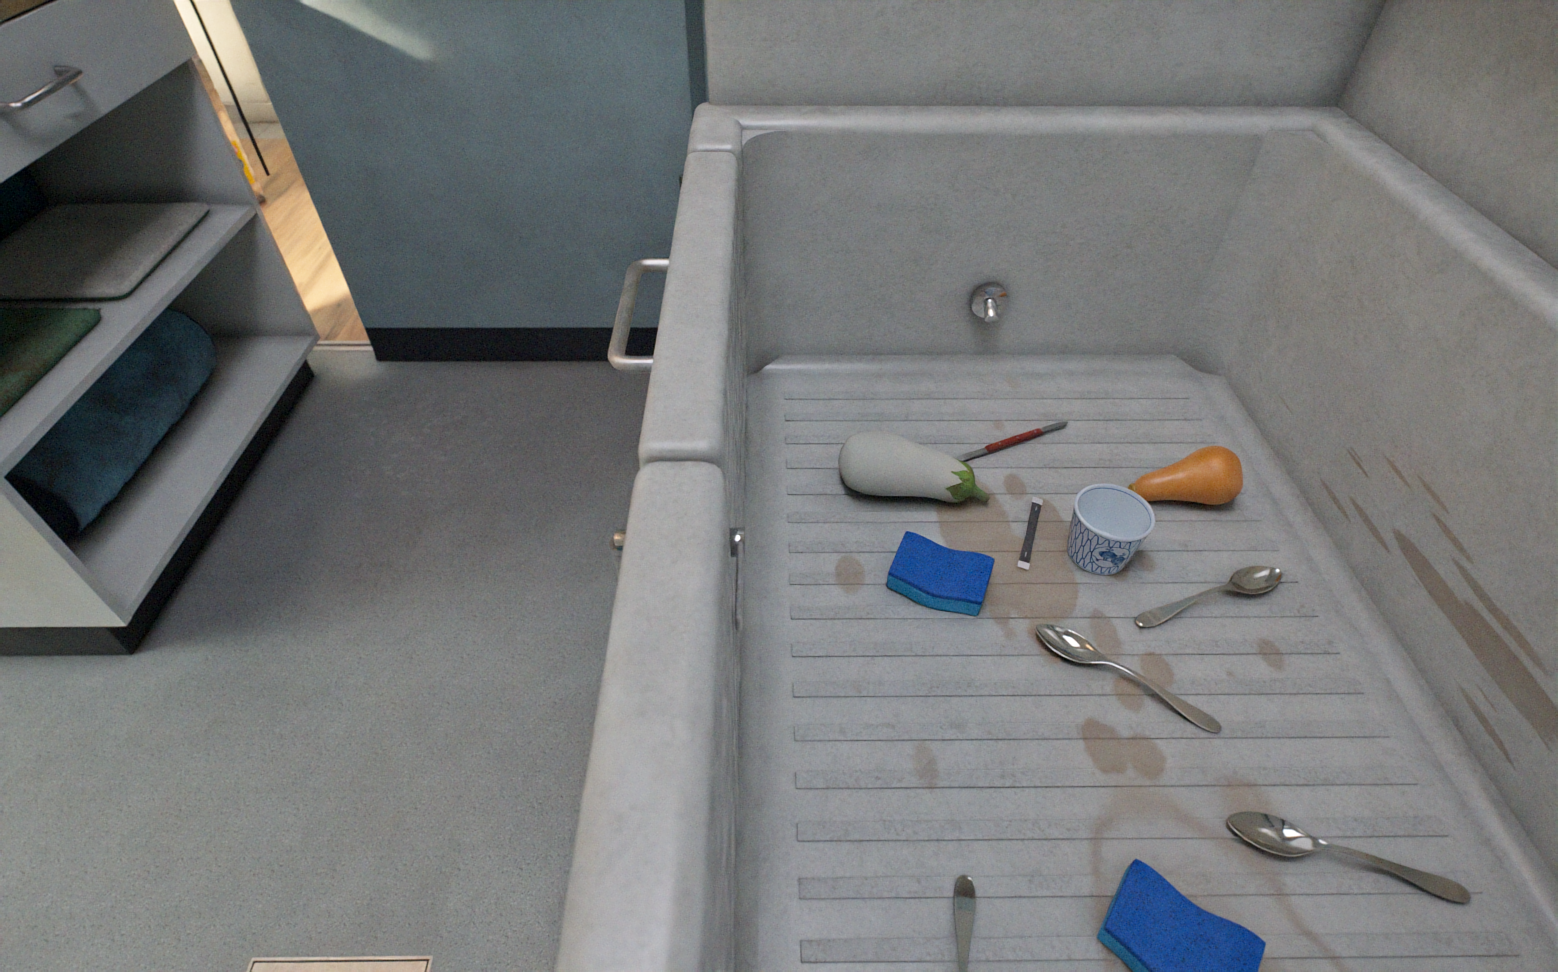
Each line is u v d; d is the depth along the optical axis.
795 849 0.675
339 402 1.906
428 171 1.686
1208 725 0.752
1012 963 0.616
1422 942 0.626
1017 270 1.050
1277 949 0.622
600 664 1.403
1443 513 0.750
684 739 0.379
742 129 0.923
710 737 0.389
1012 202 0.985
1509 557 0.683
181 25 1.439
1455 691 0.737
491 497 1.688
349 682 1.375
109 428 1.453
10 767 1.265
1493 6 0.746
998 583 0.874
